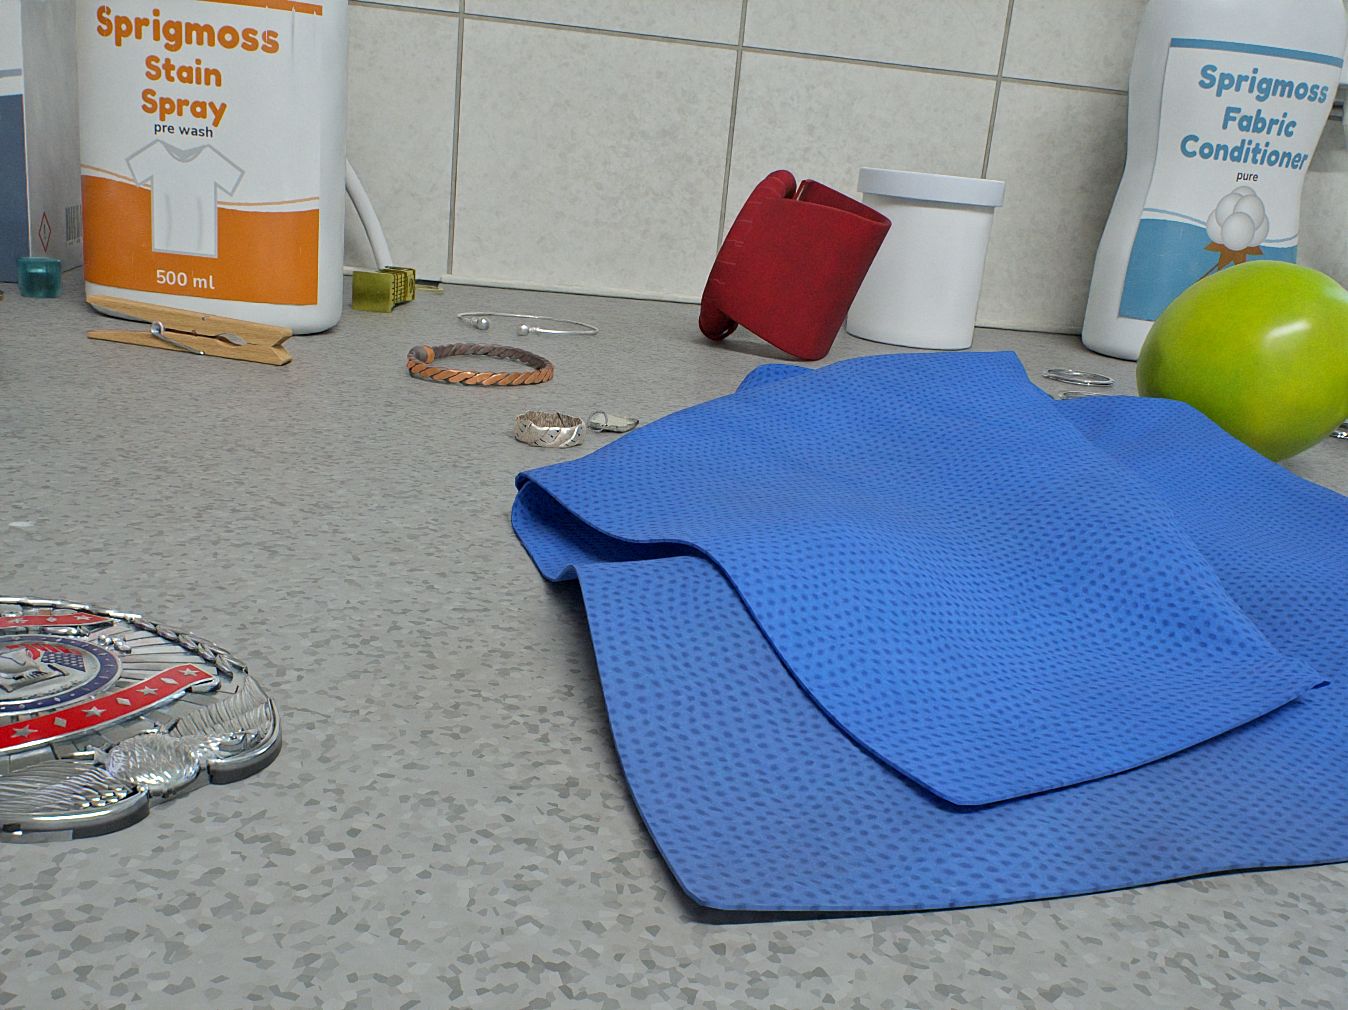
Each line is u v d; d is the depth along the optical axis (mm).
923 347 624
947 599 225
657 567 210
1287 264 398
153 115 450
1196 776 185
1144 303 645
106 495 268
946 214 606
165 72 446
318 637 206
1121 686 213
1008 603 235
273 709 174
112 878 137
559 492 260
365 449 326
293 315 474
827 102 696
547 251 697
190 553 238
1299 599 250
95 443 306
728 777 169
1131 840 164
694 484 271
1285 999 137
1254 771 189
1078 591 240
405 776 165
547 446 347
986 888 150
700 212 703
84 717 161
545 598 234
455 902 139
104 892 135
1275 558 268
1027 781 174
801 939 139
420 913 137
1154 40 625
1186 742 189
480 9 657
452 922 136
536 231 693
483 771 168
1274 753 196
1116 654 226
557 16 663
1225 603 233
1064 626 232
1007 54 703
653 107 683
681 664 189
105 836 145
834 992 131
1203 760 191
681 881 141
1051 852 160
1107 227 665
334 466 308
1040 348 675
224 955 127
